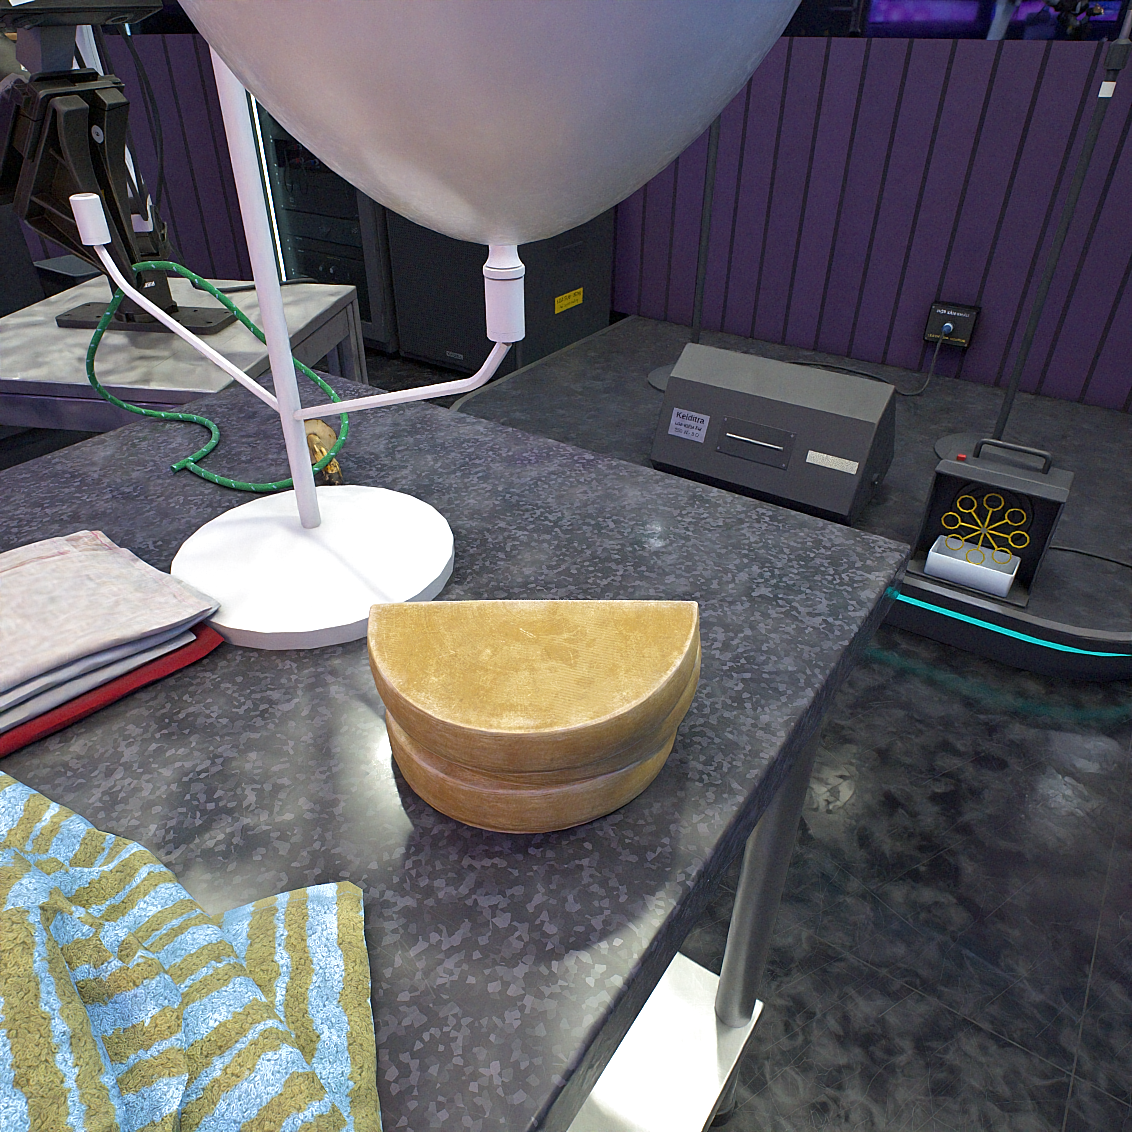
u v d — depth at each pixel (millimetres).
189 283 1145
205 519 576
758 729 407
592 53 224
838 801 1320
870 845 1250
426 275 2718
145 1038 249
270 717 414
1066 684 1551
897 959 1100
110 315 622
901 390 2440
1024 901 1172
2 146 540
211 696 427
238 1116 239
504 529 565
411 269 2743
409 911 325
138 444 676
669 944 334
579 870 340
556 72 227
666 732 353
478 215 285
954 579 1600
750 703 423
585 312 2886
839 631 472
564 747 306
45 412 865
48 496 603
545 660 324
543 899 329
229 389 775
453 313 2726
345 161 274
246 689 431
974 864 1222
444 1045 283
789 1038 1015
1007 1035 1018
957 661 1606
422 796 367
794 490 1800
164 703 422
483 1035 285
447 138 246
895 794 1332
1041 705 1504
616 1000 297
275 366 452
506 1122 263
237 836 354
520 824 350
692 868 341
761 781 383
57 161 559
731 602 495
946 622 1629
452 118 238
